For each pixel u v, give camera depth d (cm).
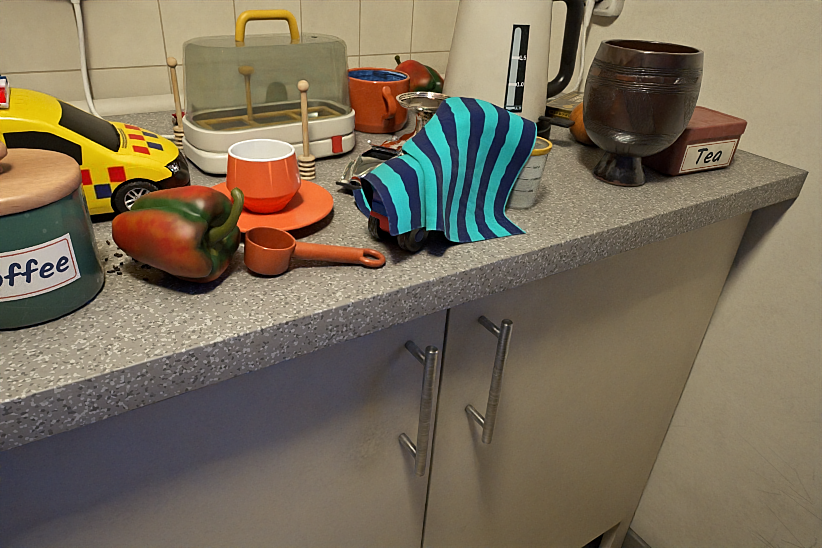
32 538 44.5
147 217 43.1
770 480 97.5
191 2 84.7
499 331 60.0
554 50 114.9
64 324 41.4
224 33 89.0
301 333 44.8
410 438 65.5
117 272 47.4
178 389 41.0
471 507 81.0
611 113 66.0
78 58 80.3
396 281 49.2
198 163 66.7
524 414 77.1
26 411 35.7
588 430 90.3
